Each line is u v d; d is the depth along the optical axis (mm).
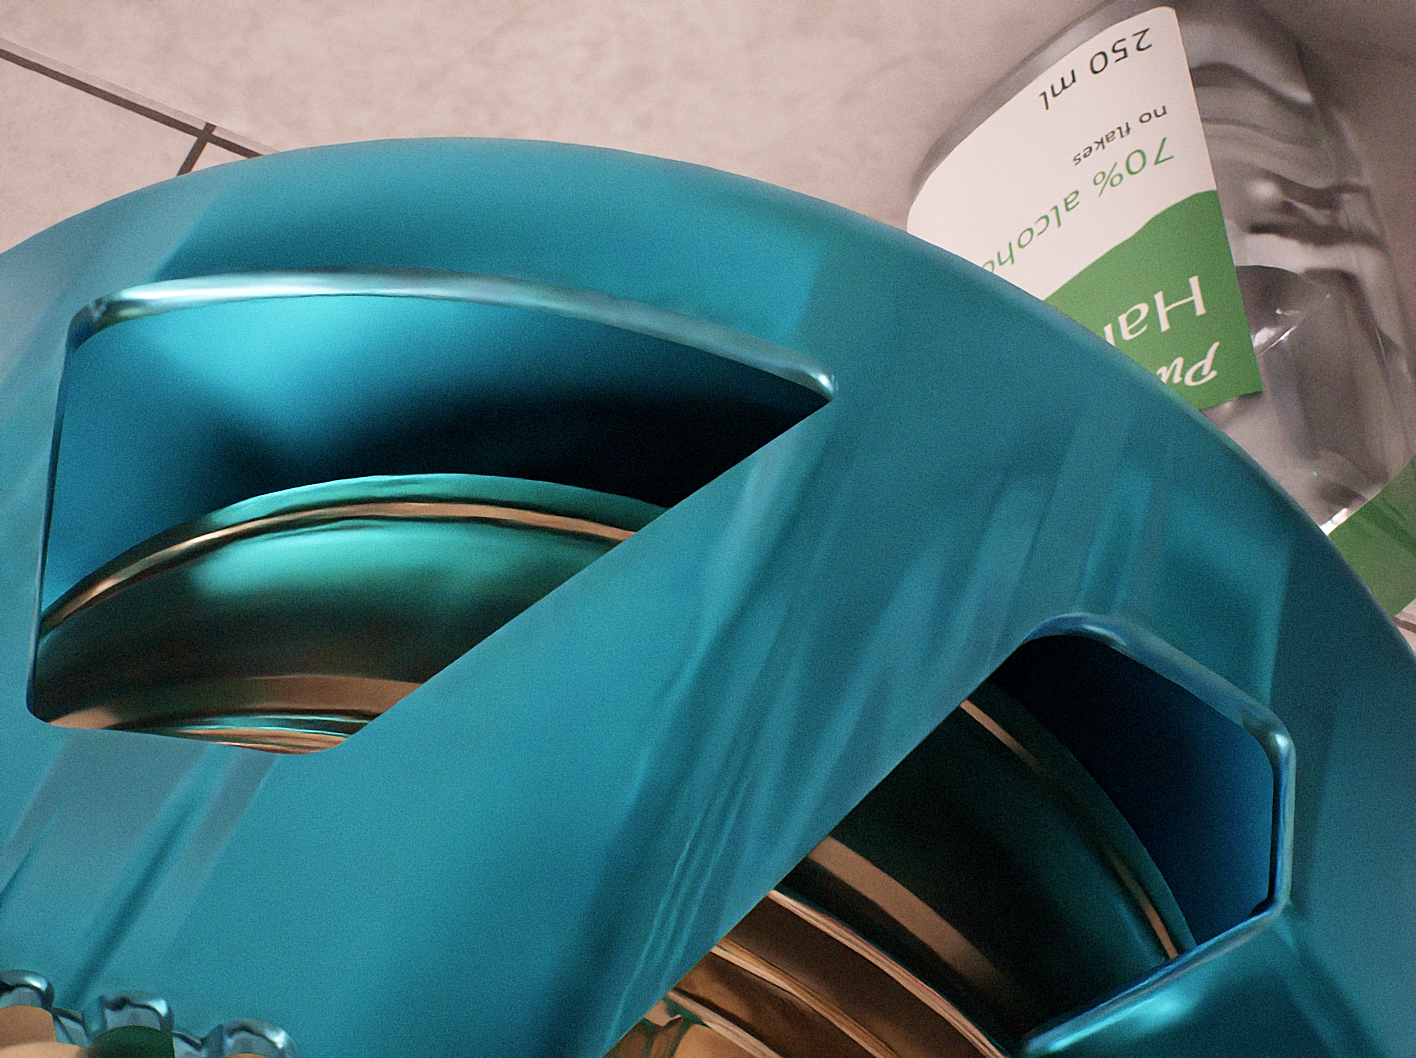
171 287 168
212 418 192
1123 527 163
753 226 169
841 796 141
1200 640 161
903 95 535
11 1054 155
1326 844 160
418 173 172
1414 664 176
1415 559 491
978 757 172
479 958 128
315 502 178
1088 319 484
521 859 132
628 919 132
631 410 185
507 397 186
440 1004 126
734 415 184
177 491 194
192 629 171
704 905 133
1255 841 189
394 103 532
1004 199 514
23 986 126
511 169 172
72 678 172
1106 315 482
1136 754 188
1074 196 501
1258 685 162
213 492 194
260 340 188
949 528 156
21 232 1675
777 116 537
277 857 130
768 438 184
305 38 525
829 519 153
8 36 523
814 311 165
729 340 162
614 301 163
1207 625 162
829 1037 155
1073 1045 156
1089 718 188
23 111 1633
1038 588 156
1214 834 190
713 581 148
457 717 138
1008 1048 161
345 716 162
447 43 526
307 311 187
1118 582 160
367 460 191
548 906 131
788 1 524
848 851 162
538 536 174
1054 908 169
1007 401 165
